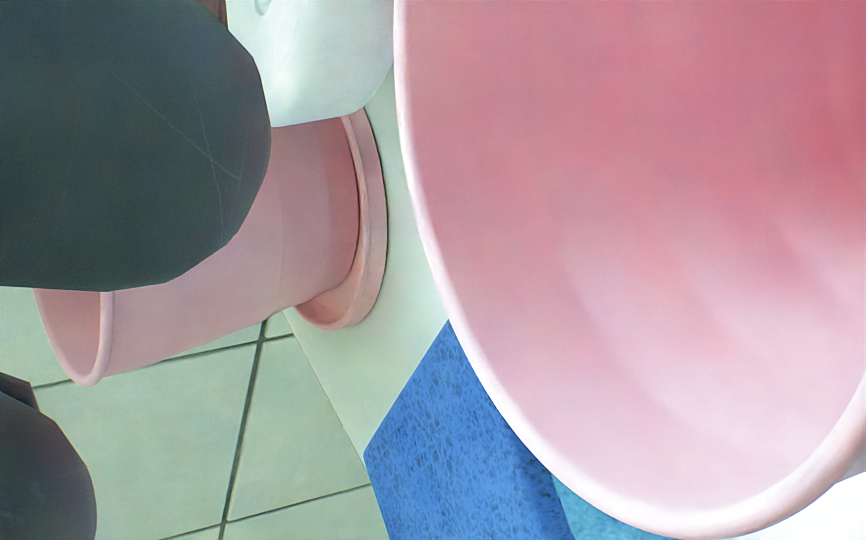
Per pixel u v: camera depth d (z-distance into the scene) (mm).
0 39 71
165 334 317
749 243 171
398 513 285
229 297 321
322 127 333
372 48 273
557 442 146
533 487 238
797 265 171
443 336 255
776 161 177
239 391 694
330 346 372
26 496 83
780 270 170
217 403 693
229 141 78
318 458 771
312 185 327
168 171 76
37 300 359
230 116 78
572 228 167
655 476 139
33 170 72
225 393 690
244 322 336
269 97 274
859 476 204
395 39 160
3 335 589
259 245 320
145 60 75
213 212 79
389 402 345
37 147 72
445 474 263
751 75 177
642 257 168
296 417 733
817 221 174
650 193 172
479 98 165
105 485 699
